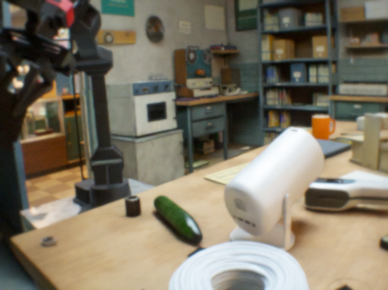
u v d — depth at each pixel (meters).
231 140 4.745
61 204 1.080
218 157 3.942
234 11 4.433
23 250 0.567
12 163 1.737
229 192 0.541
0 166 2.057
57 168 4.427
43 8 0.481
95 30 0.611
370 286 0.408
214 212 0.718
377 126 0.893
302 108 3.674
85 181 1.132
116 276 0.489
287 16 3.623
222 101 3.652
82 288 0.457
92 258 0.544
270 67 3.958
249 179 0.522
